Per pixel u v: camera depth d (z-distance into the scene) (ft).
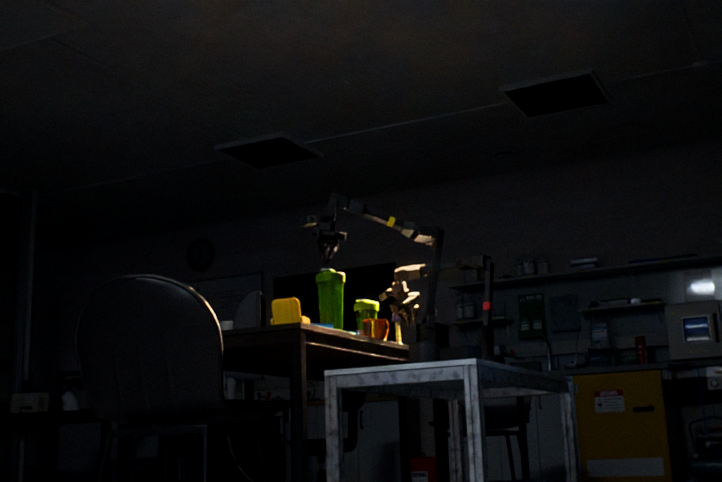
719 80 19.809
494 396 11.686
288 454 21.442
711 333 21.111
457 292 25.867
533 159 24.765
